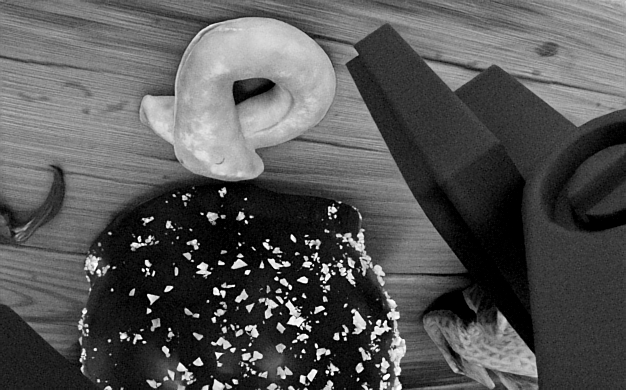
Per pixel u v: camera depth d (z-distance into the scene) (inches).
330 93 5.42
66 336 8.01
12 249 6.36
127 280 5.55
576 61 6.65
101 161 5.77
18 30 4.52
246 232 6.01
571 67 6.70
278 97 5.42
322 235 6.54
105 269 5.87
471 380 13.82
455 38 5.93
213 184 6.34
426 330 10.07
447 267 9.19
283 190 6.83
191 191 6.15
